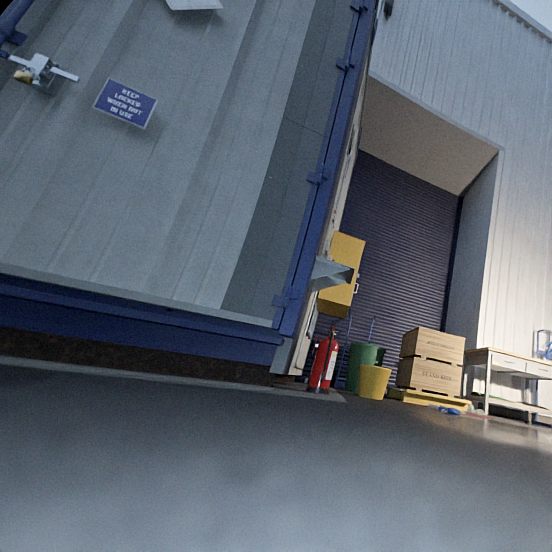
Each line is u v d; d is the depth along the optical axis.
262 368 1.552
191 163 1.442
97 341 1.319
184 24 1.612
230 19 1.712
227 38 1.684
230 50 1.631
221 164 1.533
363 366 2.047
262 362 1.466
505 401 3.064
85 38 1.430
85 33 1.436
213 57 1.633
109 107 1.368
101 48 1.409
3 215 1.173
